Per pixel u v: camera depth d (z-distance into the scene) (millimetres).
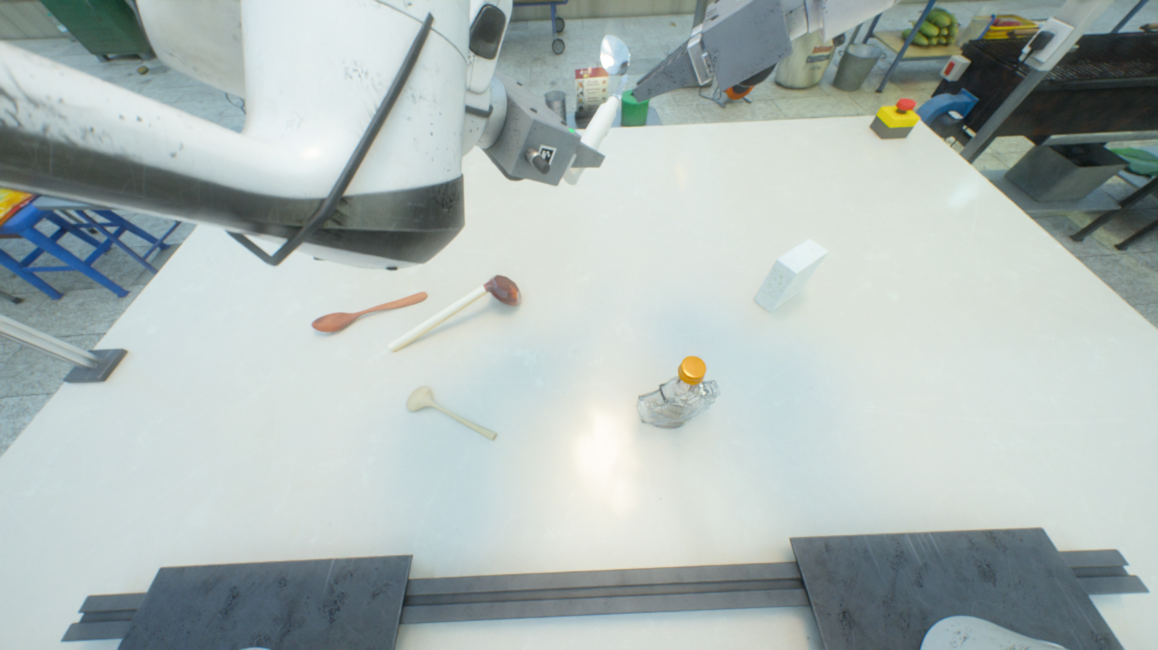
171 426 578
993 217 803
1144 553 453
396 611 401
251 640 391
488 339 655
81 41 3517
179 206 119
